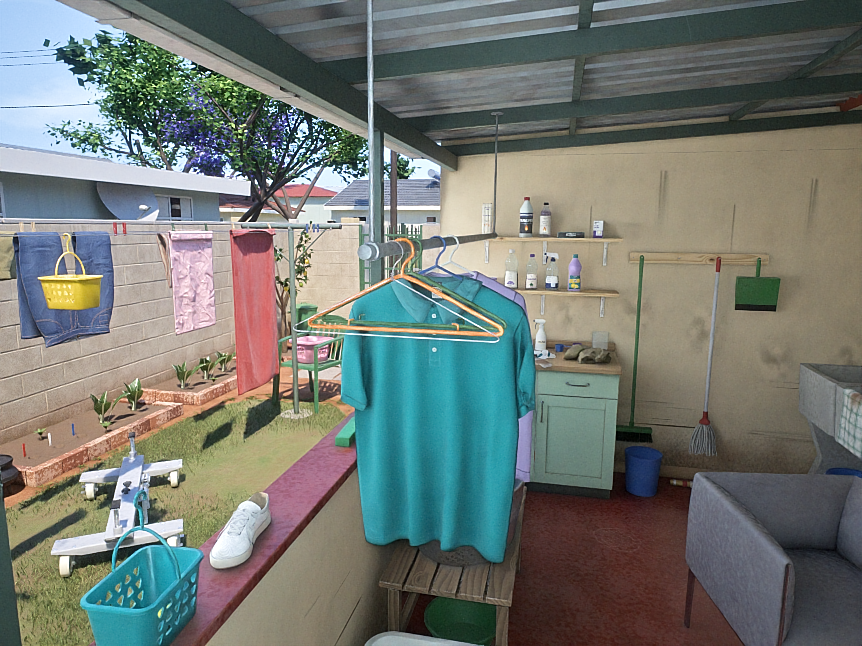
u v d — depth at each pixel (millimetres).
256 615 1401
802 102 3474
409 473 1563
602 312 4030
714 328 3841
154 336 6069
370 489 1614
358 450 1617
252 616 1382
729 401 3963
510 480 1502
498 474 1502
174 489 3894
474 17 1804
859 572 2184
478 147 4031
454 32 1930
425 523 1595
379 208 2430
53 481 4009
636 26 1769
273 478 4073
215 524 3443
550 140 3917
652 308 3981
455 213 4183
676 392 4033
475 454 1549
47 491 3838
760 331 3850
